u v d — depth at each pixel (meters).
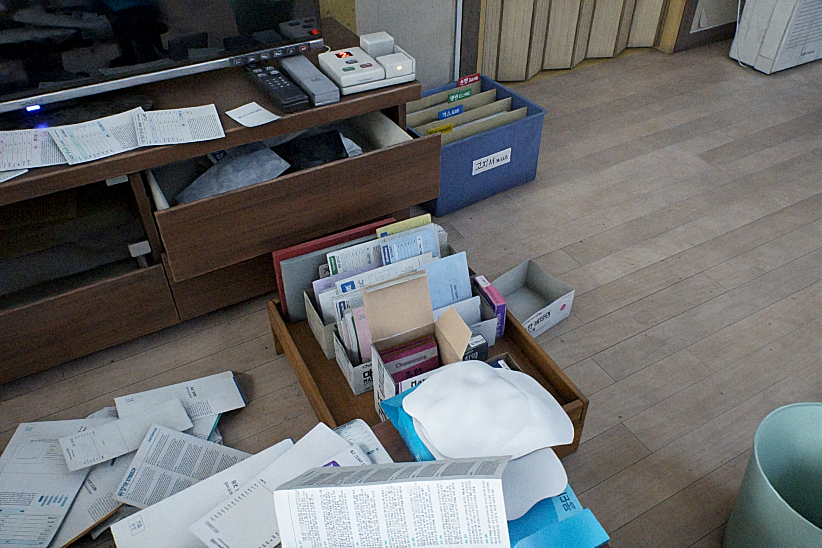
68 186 1.061
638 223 1.673
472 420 0.702
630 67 2.386
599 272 1.529
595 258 1.567
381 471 0.647
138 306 1.277
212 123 1.152
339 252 1.183
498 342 1.231
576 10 2.222
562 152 1.937
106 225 1.252
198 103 1.218
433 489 0.586
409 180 1.281
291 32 1.279
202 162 1.356
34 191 1.039
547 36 2.271
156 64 1.189
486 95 1.816
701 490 1.107
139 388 1.269
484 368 0.776
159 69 1.197
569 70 2.367
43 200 1.243
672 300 1.458
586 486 1.112
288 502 0.618
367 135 1.468
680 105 2.162
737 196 1.764
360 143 1.468
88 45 1.118
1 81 1.085
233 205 1.117
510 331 1.230
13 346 1.194
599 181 1.820
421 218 1.248
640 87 2.263
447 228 1.656
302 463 0.754
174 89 1.262
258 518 0.691
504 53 2.209
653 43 2.492
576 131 2.032
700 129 2.041
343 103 1.225
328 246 1.209
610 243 1.611
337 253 1.182
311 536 0.617
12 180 1.021
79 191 1.284
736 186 1.801
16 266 1.185
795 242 1.615
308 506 0.612
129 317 1.281
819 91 2.237
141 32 1.147
